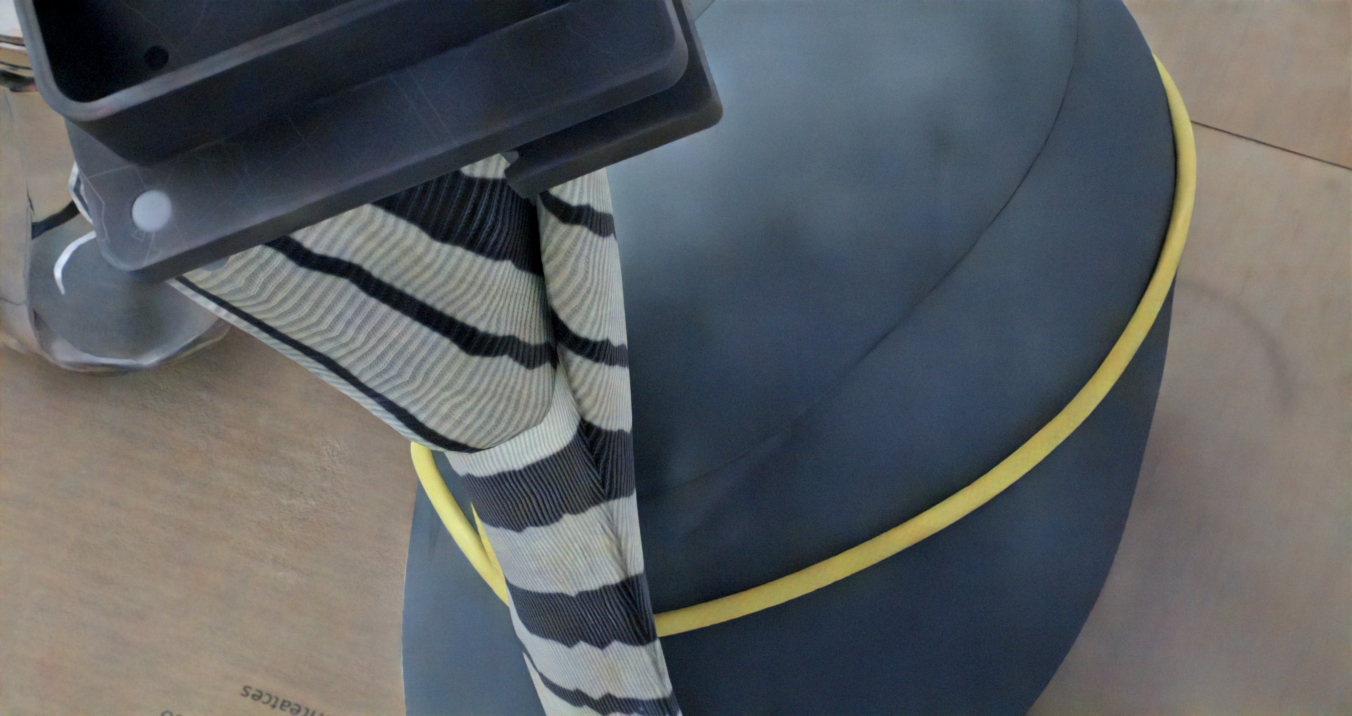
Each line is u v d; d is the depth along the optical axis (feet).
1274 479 2.383
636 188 1.960
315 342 1.525
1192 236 2.507
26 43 1.150
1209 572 2.340
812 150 1.963
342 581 2.324
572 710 1.839
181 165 1.192
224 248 1.195
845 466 1.952
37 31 1.150
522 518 1.725
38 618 2.309
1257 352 2.446
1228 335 2.455
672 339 1.883
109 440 2.393
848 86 2.028
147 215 1.191
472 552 2.027
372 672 2.283
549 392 1.573
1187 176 2.198
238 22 1.199
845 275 1.936
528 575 1.770
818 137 1.972
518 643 2.006
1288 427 2.409
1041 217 2.046
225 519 2.354
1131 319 2.097
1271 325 2.460
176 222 1.188
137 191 1.194
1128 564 2.344
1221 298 2.474
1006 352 2.005
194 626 2.304
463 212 1.478
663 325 1.884
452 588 2.095
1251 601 2.326
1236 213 2.519
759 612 1.980
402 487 2.369
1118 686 2.288
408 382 1.529
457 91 1.174
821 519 1.960
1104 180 2.096
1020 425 2.023
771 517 1.940
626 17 1.166
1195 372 2.437
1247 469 2.388
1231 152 2.553
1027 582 2.118
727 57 2.058
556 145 1.221
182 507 2.360
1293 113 2.572
